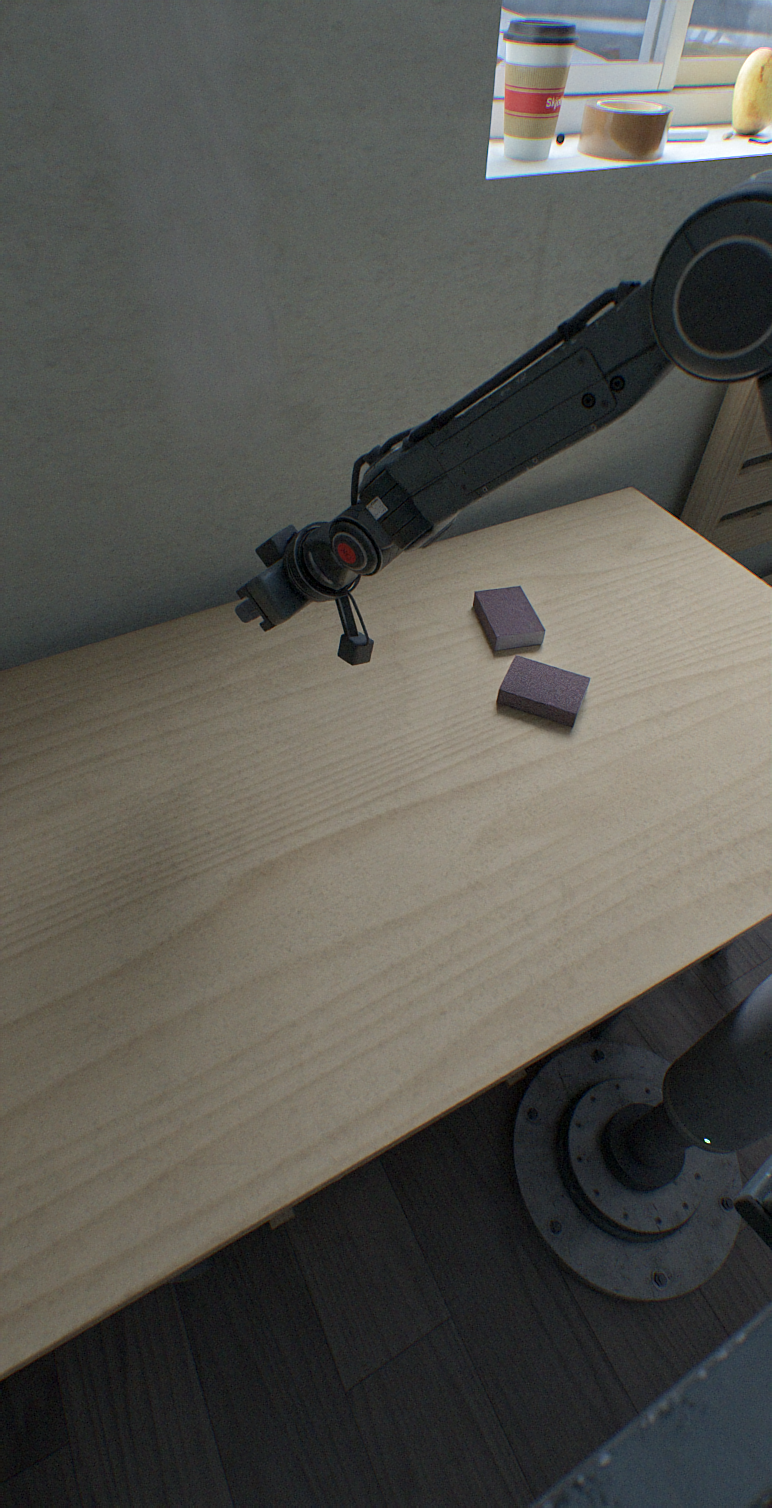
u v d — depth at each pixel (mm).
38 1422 972
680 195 946
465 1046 619
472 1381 1015
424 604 1018
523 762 832
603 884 729
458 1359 1030
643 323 341
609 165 879
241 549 1004
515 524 1162
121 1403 988
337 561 585
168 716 863
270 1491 936
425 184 785
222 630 969
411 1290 1081
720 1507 176
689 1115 816
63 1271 507
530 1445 973
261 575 620
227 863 732
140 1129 568
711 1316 1071
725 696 914
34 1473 938
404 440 472
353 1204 1153
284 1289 1077
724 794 809
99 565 916
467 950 678
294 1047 614
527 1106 1215
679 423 1259
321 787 800
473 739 853
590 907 711
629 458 1261
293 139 699
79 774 801
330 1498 933
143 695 885
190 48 617
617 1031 1349
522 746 848
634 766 833
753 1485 178
